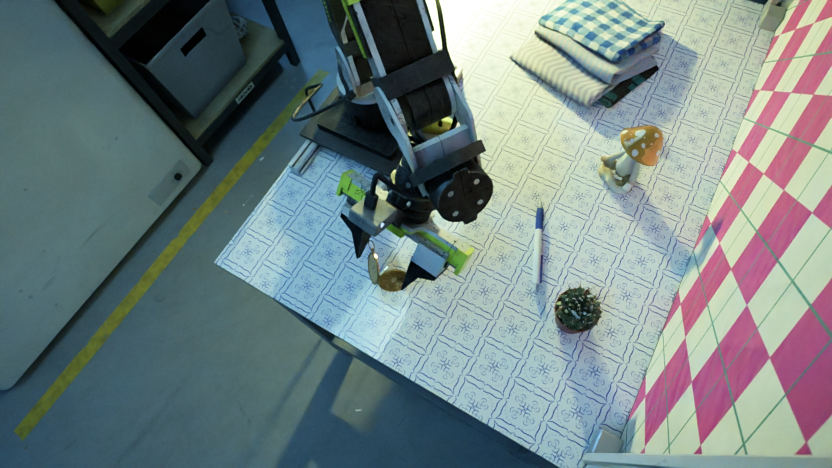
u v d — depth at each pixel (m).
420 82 0.448
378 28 0.425
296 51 1.855
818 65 0.506
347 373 1.327
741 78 0.765
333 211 0.733
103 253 1.424
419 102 0.454
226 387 1.341
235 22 1.654
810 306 0.304
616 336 0.618
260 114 1.740
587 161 0.728
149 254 1.542
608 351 0.611
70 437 1.323
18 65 1.013
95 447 1.306
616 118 0.756
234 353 1.380
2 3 0.940
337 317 0.663
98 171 1.289
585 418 0.581
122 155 1.331
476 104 0.792
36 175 1.151
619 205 0.693
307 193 0.751
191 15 1.617
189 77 1.477
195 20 1.389
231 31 1.539
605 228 0.681
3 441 1.335
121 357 1.406
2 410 1.373
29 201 1.165
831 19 0.534
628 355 0.606
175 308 1.455
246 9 1.983
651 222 0.678
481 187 0.472
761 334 0.351
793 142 0.472
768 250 0.410
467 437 1.231
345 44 0.577
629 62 0.771
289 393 1.319
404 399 1.284
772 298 0.361
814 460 0.189
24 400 1.379
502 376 0.610
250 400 1.320
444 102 0.462
